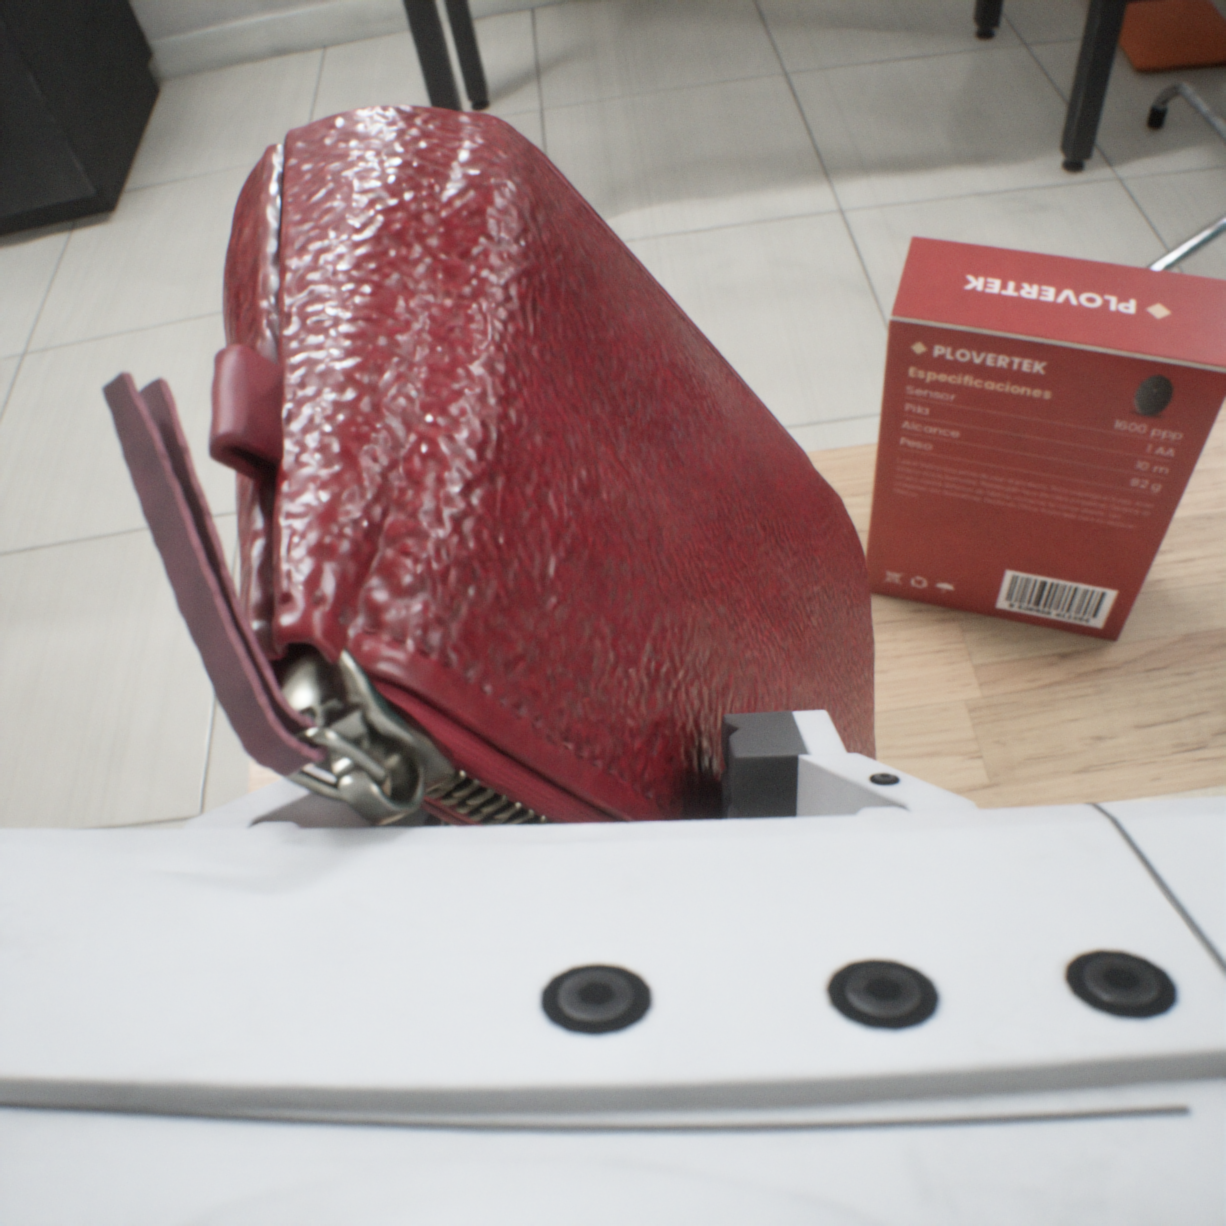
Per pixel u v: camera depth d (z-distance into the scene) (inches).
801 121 71.48
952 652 19.40
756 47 78.06
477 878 3.72
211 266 70.41
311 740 3.85
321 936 3.41
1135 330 14.17
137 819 47.00
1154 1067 2.77
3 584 56.26
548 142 73.59
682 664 5.96
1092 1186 2.46
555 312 5.67
